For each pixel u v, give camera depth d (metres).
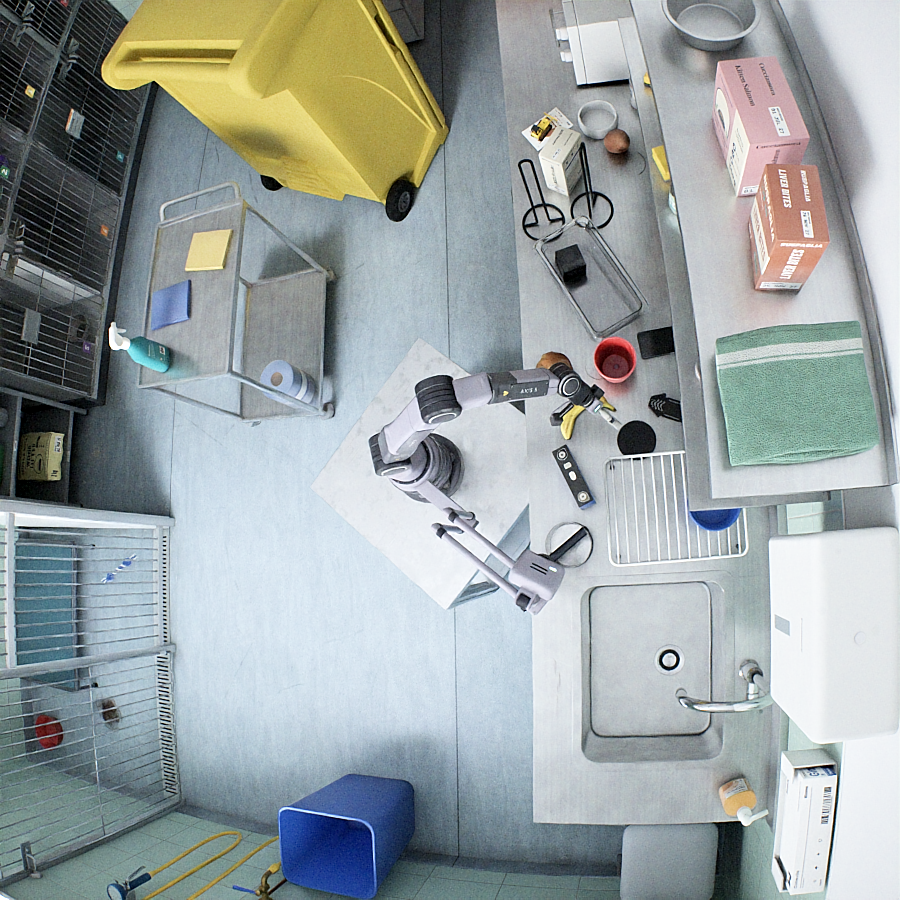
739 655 1.371
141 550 3.020
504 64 1.811
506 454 1.818
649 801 1.372
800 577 0.795
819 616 0.719
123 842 2.220
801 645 0.777
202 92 2.150
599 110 1.683
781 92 0.700
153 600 2.955
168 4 1.820
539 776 1.464
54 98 3.405
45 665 2.088
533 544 1.566
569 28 1.471
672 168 0.873
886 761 0.676
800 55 0.803
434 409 1.190
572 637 1.499
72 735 3.009
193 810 2.673
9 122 2.420
